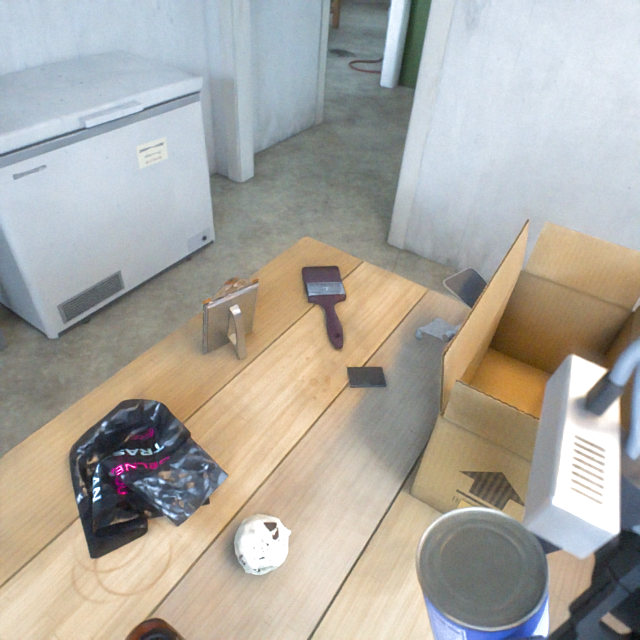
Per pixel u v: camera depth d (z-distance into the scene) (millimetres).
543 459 205
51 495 631
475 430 524
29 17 1948
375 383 799
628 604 216
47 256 1784
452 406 515
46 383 1855
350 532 621
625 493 201
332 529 622
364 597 565
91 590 552
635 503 203
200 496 618
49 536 593
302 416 748
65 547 584
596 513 176
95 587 555
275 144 3623
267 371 811
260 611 548
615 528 173
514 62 1922
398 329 909
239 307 790
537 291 772
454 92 2110
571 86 1857
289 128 3693
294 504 643
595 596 226
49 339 2024
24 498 625
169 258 2324
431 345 883
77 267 1913
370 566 591
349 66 5257
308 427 734
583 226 2102
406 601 565
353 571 586
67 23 2075
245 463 683
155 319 2154
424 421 757
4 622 524
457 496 608
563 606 572
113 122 1778
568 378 227
